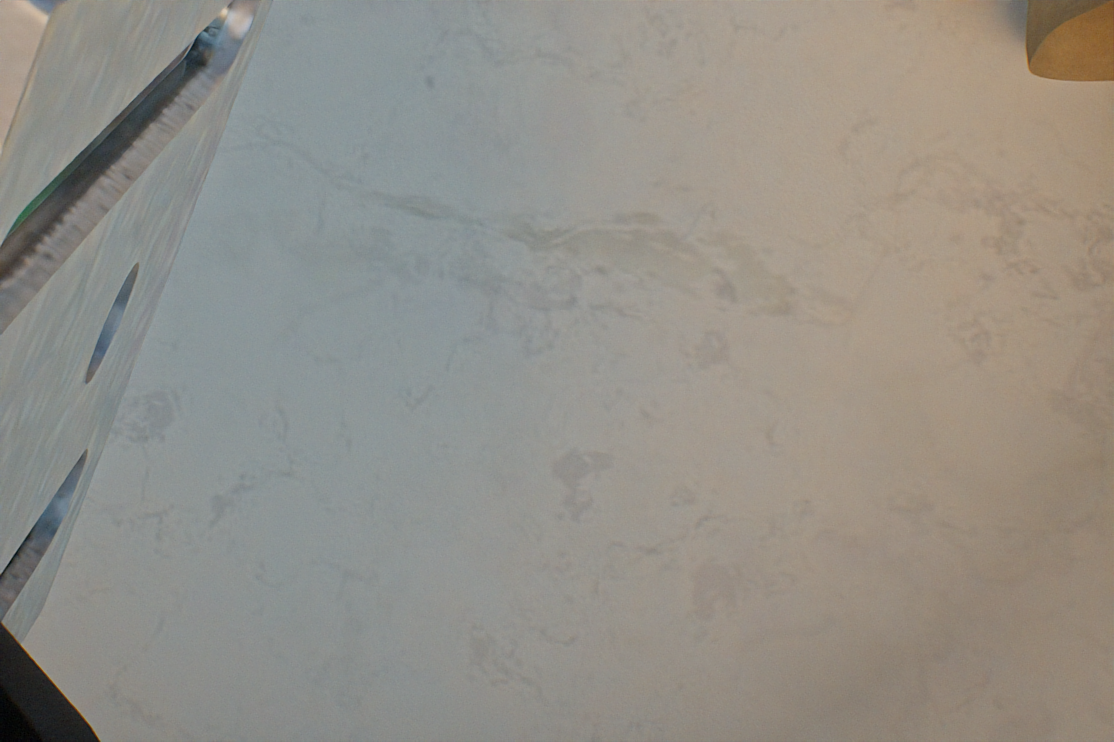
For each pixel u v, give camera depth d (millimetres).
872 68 318
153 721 344
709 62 320
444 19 323
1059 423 322
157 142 131
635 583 333
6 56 84
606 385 329
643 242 325
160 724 344
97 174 122
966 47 316
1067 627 327
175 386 336
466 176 326
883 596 329
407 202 328
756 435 327
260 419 335
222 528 338
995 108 317
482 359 330
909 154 319
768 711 333
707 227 324
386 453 334
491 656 337
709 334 326
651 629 334
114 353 147
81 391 138
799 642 331
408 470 334
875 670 331
